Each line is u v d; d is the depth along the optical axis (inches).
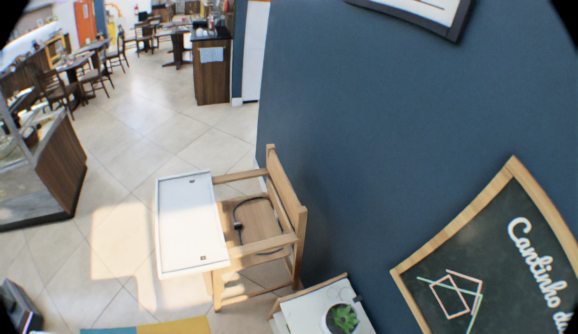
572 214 5.28
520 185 8.98
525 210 8.66
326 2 24.22
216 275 31.05
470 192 13.25
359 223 28.01
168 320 40.78
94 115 89.55
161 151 79.20
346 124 27.11
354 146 26.47
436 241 16.13
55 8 128.63
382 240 24.07
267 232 39.60
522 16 5.74
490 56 9.28
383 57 18.82
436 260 16.45
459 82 12.35
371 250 26.25
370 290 27.18
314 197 39.41
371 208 25.31
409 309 20.19
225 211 41.11
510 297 9.07
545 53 5.35
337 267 35.32
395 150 20.35
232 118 101.80
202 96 102.71
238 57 91.32
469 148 12.86
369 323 26.35
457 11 9.71
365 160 25.01
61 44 162.05
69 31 174.55
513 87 8.42
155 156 76.79
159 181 34.15
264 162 67.38
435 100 14.86
